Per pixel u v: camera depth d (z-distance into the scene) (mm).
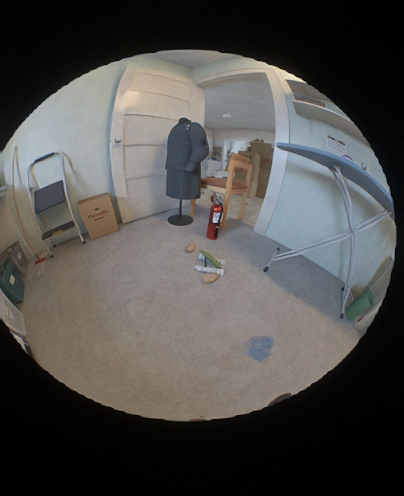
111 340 333
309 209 708
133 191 1140
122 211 1162
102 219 960
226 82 435
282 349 267
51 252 749
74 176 724
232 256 885
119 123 615
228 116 2217
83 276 626
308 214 730
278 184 827
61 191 648
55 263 655
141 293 599
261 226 1127
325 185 508
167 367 262
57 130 298
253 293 607
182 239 1049
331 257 619
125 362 248
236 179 2410
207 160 4313
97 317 420
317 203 629
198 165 897
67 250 813
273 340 333
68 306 410
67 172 652
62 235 874
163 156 1122
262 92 628
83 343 259
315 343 196
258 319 461
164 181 1314
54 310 340
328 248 638
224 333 418
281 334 350
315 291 524
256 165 2043
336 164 219
